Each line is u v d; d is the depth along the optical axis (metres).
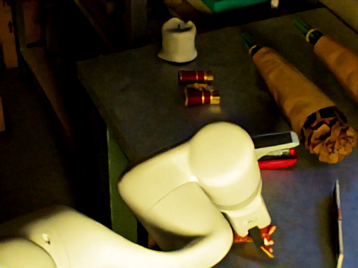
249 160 0.850
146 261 0.770
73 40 2.607
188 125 1.509
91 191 2.612
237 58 1.693
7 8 3.049
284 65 1.544
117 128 1.502
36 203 2.560
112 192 1.803
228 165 0.845
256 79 1.633
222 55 1.701
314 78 1.641
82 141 2.607
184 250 0.793
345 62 1.573
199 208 0.840
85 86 1.644
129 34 1.747
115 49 1.881
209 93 1.546
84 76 1.633
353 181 1.393
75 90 2.692
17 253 0.631
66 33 2.659
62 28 2.761
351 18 1.829
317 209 1.336
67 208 0.763
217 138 0.855
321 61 1.664
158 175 0.852
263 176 1.399
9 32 3.094
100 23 1.973
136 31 1.734
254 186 0.925
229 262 1.239
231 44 1.737
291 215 1.324
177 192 0.845
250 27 1.795
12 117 2.914
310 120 1.433
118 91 1.590
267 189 1.373
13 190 2.606
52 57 2.947
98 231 0.756
